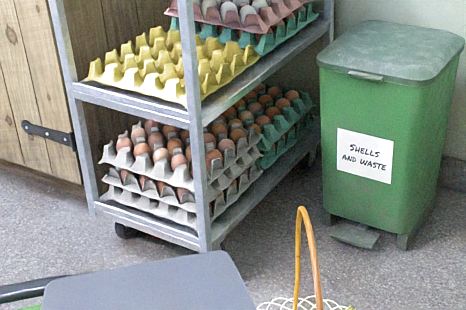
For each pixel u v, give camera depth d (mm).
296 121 1975
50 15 1703
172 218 1702
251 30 1710
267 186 1845
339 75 1645
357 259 1794
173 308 725
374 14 1921
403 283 1716
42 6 1693
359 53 1642
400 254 1806
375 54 1634
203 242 1634
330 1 1901
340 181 1801
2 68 1884
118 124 2007
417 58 1604
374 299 1673
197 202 1581
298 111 2015
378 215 1791
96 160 1964
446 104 1747
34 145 1972
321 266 1776
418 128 1620
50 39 1733
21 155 2025
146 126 1830
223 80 1601
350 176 1776
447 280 1721
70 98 1642
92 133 1922
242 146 1768
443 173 2028
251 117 1953
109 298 742
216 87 1572
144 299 738
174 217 1701
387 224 1790
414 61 1592
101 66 1648
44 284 1008
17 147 2016
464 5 1787
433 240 1849
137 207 1748
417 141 1640
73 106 1650
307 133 2072
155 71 1626
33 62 1806
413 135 1628
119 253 1851
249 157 1807
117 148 1753
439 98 1669
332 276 1744
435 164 1828
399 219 1766
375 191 1758
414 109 1591
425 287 1702
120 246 1875
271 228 1914
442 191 2034
